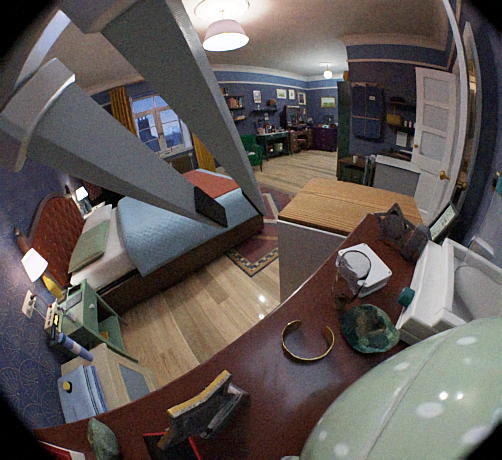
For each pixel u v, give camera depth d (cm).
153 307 129.5
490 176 29.3
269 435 10.0
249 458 7.4
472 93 53.6
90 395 25.1
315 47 217.4
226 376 10.6
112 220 156.2
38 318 36.6
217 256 180.3
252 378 16.4
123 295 113.3
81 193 165.7
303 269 94.1
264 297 134.6
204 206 8.0
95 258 96.4
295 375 16.2
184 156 348.3
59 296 59.3
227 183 179.5
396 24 70.2
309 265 89.9
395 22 67.0
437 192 140.1
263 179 359.2
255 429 10.8
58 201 103.1
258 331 22.0
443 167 122.0
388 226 30.9
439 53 66.6
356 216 77.9
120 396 36.8
